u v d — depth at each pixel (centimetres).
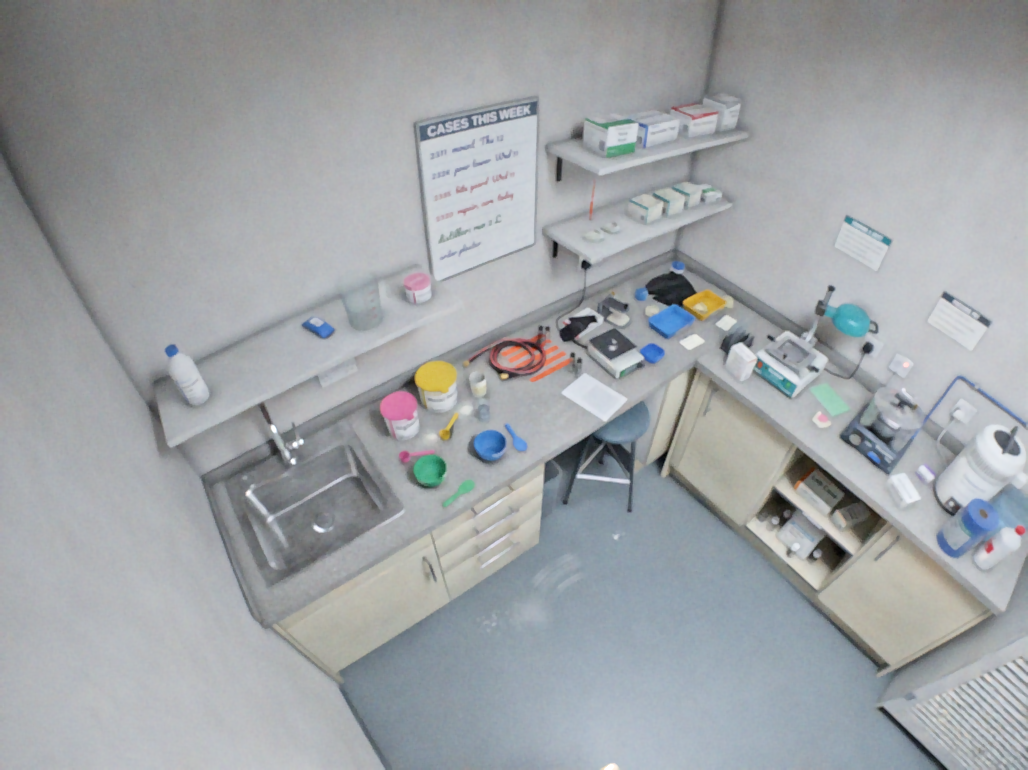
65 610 45.9
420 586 191.3
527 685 206.6
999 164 125.6
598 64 163.5
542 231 199.2
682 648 217.1
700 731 191.2
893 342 187.3
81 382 85.5
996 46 109.0
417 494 168.5
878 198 166.9
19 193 81.4
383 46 118.6
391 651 214.9
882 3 129.8
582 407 195.8
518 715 197.6
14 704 29.9
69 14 70.6
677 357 215.8
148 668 58.0
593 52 158.9
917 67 132.2
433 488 170.3
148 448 115.0
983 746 143.4
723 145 212.2
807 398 200.7
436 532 173.7
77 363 87.2
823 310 190.9
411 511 164.0
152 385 133.2
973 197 137.6
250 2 92.5
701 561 247.1
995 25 106.0
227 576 129.9
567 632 223.3
